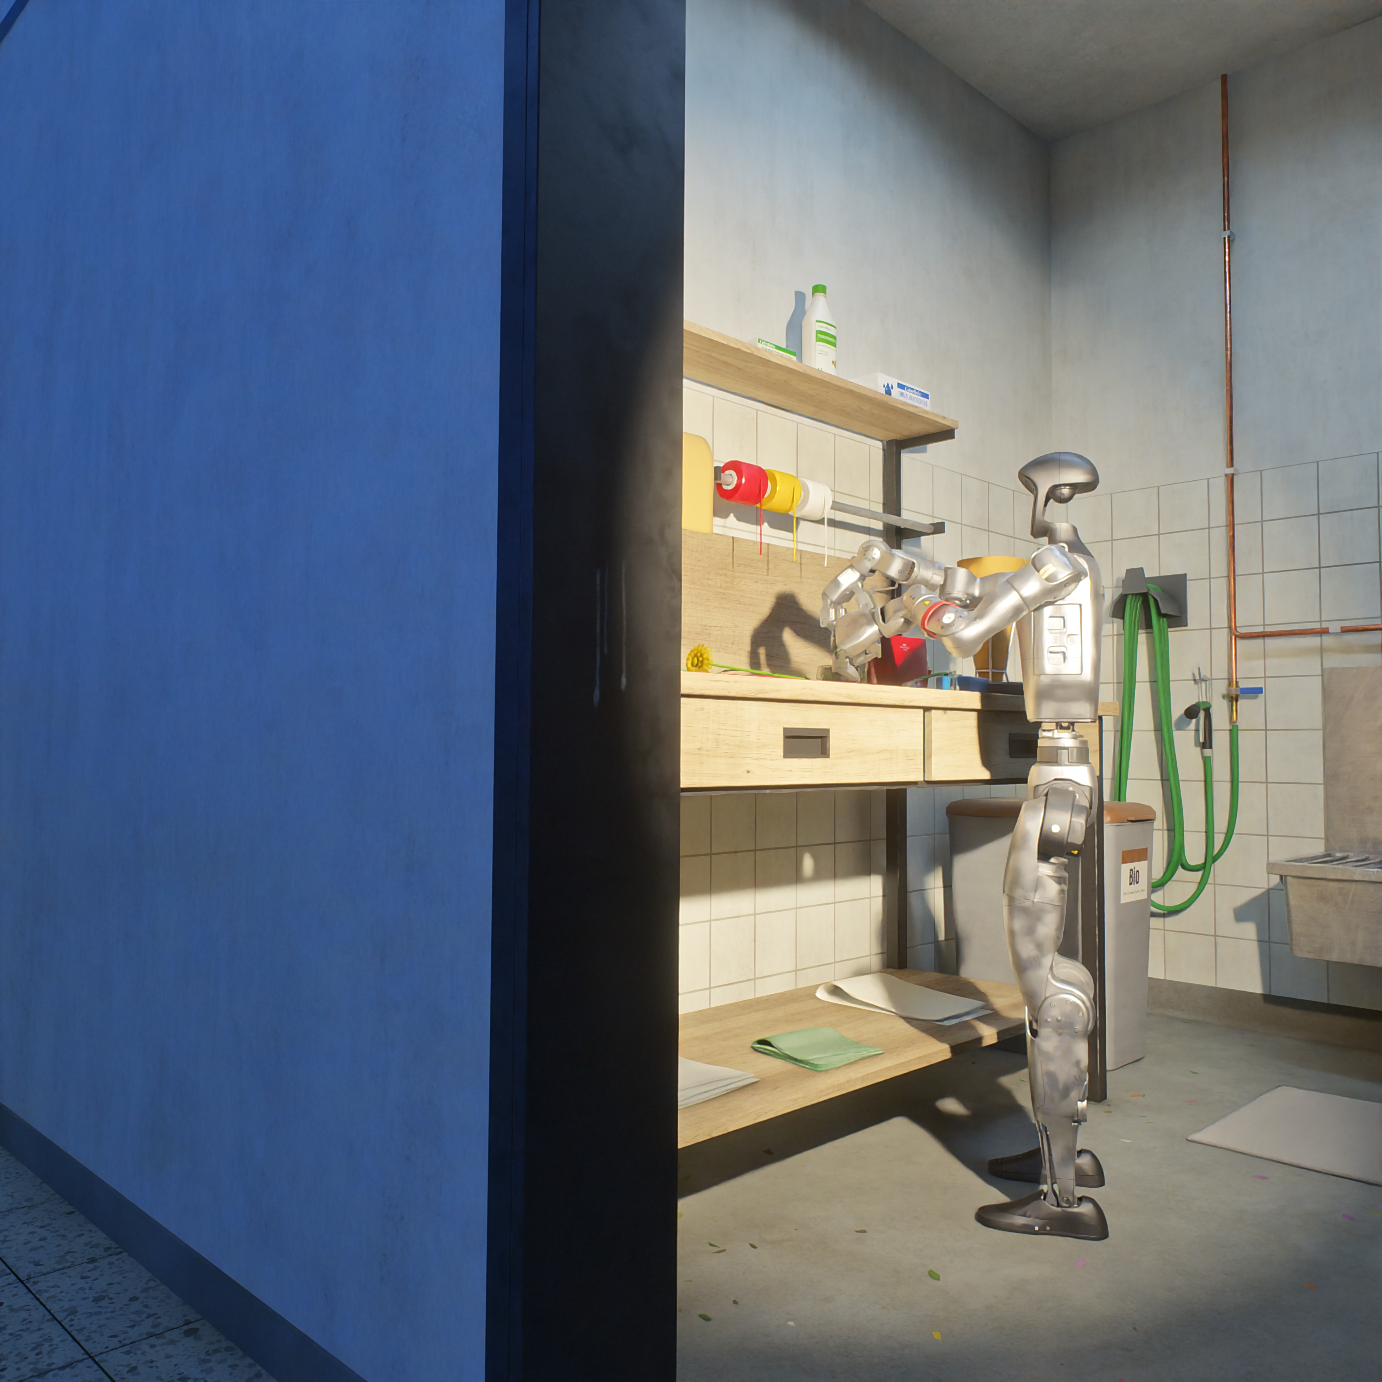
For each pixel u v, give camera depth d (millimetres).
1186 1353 1526
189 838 1715
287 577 1525
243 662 1609
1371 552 3144
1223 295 3449
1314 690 3231
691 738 1712
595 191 1219
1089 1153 2121
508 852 1154
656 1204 1238
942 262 3382
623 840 1220
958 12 3177
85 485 2103
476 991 1190
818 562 2854
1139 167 3647
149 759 1837
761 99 2829
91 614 2054
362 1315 1322
